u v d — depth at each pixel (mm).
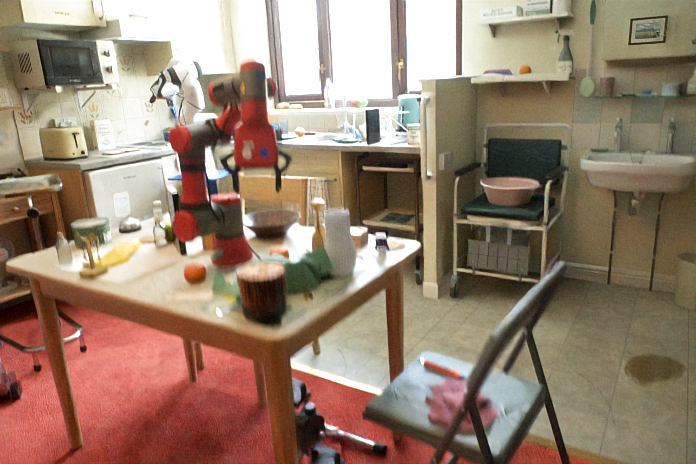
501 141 3183
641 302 2886
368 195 3599
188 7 3835
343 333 2712
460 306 2954
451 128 3002
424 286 3090
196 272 1451
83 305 1634
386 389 1397
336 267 1429
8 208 2857
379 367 2378
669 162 2737
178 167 3550
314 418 1657
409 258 1625
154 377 2395
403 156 3692
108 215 3123
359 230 1743
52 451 1936
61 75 3042
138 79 3891
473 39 3231
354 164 3272
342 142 3326
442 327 2721
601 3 2826
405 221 3366
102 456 1896
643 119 2855
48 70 2970
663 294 2971
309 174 3424
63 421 2109
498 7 2975
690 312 2742
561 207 3064
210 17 4017
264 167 1264
